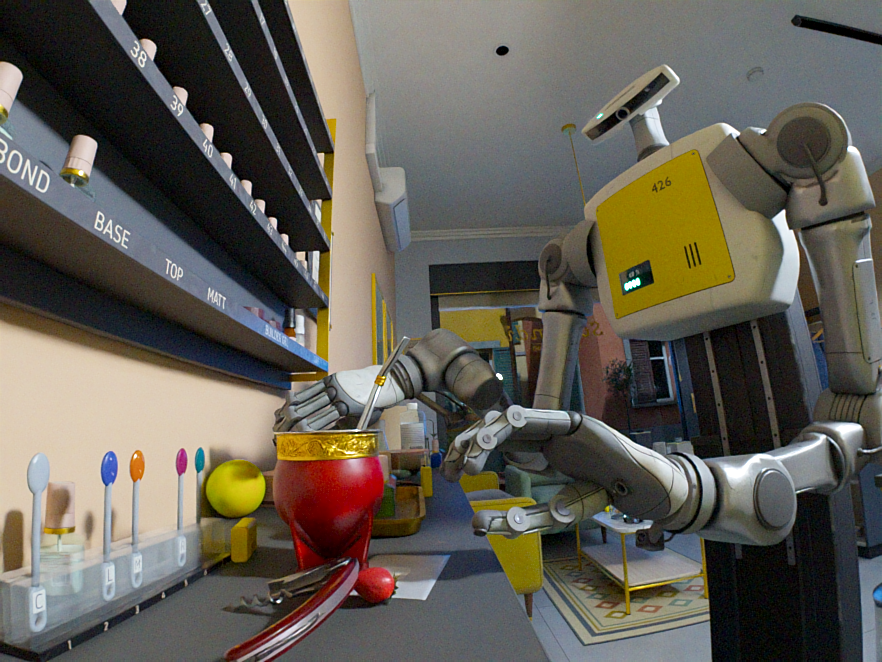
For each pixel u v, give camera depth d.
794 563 0.529
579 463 0.318
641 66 2.340
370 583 0.236
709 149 0.570
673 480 0.284
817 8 1.813
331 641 0.191
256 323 0.489
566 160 3.297
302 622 0.177
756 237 0.512
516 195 3.803
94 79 0.268
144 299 0.353
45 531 0.218
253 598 0.223
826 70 2.237
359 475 0.308
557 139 3.035
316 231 0.825
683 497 0.284
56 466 0.278
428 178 3.471
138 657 0.158
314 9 1.173
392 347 3.362
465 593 0.252
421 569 0.303
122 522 0.344
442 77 2.418
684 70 2.354
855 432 0.412
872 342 0.433
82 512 0.297
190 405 0.493
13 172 0.169
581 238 0.770
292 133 0.727
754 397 0.638
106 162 0.336
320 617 0.187
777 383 0.606
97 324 0.323
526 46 2.210
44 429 0.271
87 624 0.172
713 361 0.704
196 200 0.447
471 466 0.271
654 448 3.747
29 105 0.246
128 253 0.263
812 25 1.872
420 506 0.466
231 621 0.209
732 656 0.579
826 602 0.477
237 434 0.617
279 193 0.682
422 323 4.193
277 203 0.712
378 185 2.637
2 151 0.161
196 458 0.327
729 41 2.110
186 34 0.375
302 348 0.672
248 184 0.565
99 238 0.235
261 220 0.517
